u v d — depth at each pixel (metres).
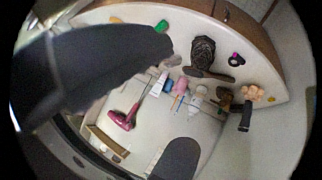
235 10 0.242
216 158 0.409
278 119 0.126
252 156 0.175
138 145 0.532
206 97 0.537
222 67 0.252
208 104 0.596
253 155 0.174
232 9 0.238
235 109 0.372
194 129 0.563
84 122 0.442
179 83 0.436
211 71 0.304
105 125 0.569
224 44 0.177
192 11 0.155
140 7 0.181
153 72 0.535
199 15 0.149
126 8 0.193
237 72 0.224
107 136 0.532
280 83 0.104
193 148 0.071
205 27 0.167
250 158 0.179
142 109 0.610
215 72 0.295
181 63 0.362
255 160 0.145
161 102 0.624
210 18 0.148
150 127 0.573
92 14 0.240
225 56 0.208
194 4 0.198
